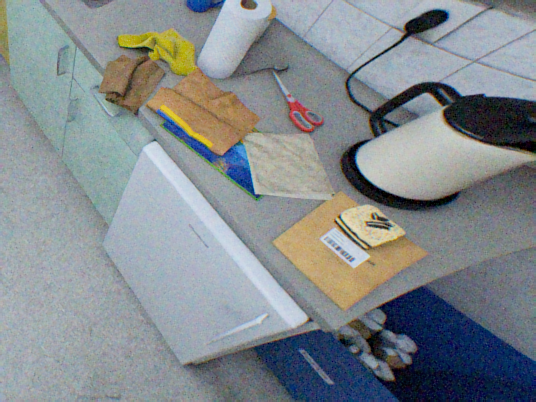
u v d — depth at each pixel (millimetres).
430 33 1103
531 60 1045
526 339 1332
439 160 951
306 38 1340
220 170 1101
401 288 966
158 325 1684
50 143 2210
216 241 1079
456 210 1062
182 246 1244
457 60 1104
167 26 1379
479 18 1059
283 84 1257
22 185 2081
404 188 1020
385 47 1184
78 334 1737
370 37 1200
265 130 1172
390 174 1019
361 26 1206
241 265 1036
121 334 1739
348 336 1438
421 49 1136
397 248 1005
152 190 1260
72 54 1475
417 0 1107
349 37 1239
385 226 975
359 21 1205
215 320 1259
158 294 1553
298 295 957
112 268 1876
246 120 1181
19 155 2170
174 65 1256
